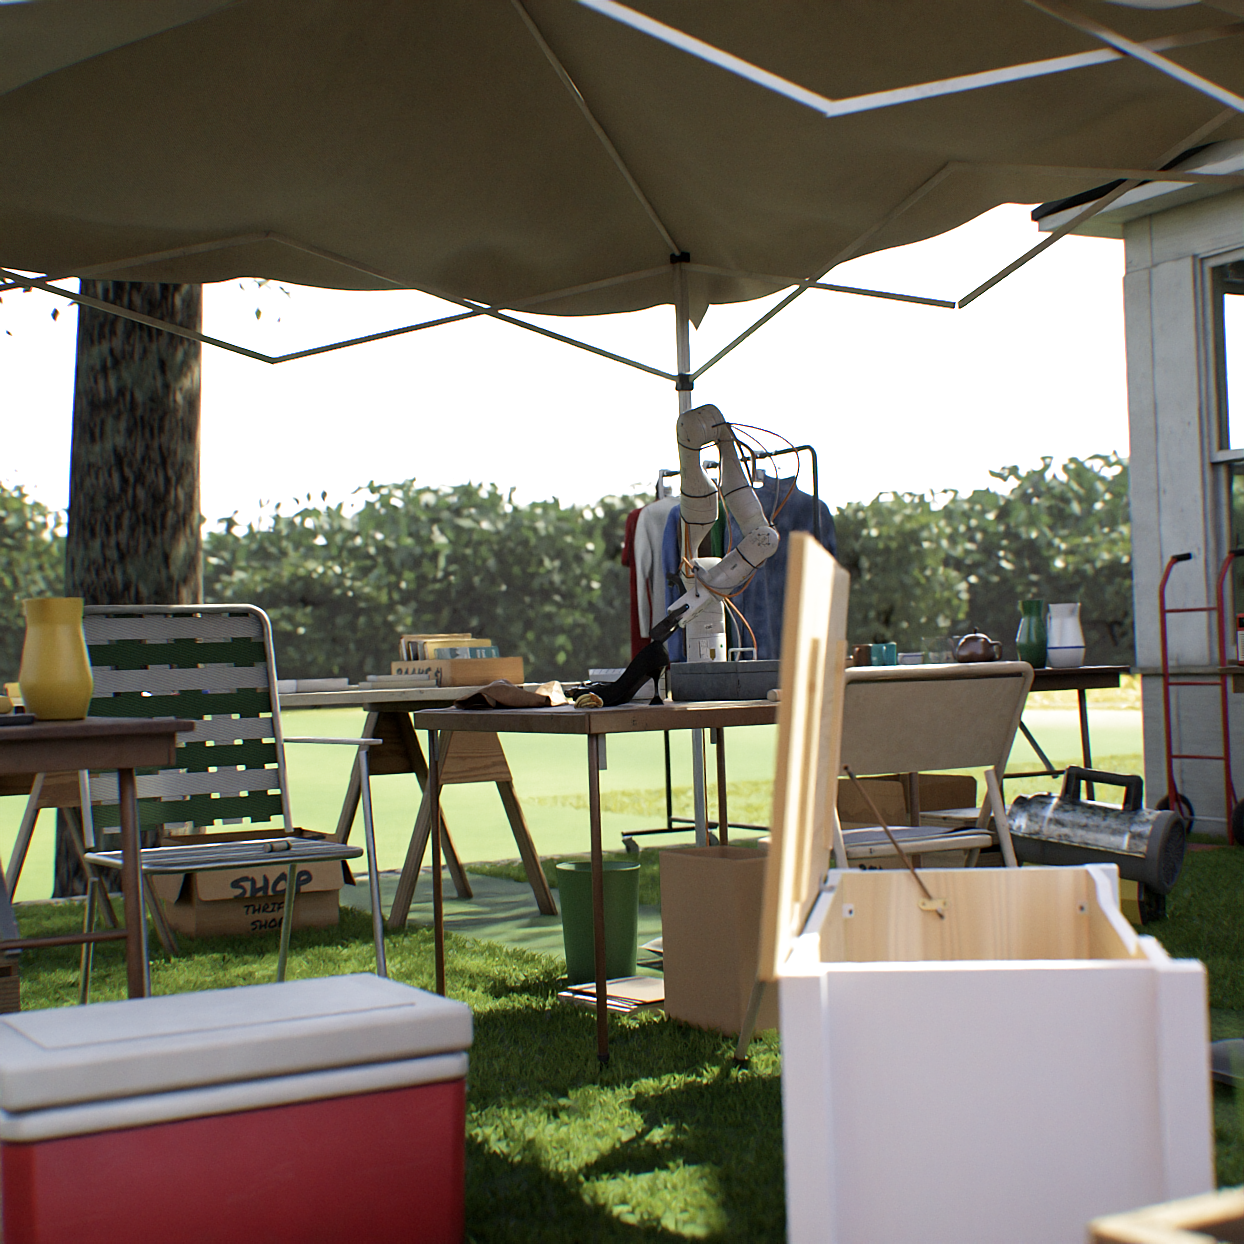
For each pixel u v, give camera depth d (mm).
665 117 4536
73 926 6462
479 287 5311
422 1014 2558
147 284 10163
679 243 5478
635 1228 2759
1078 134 4178
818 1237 1973
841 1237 1995
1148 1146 1952
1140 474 8408
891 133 4235
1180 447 8179
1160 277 8260
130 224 4755
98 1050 2360
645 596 8024
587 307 5461
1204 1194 1918
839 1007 1999
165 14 3594
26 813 5609
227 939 5946
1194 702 8162
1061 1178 1964
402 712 6826
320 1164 2484
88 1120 2339
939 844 3712
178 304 10260
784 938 2052
